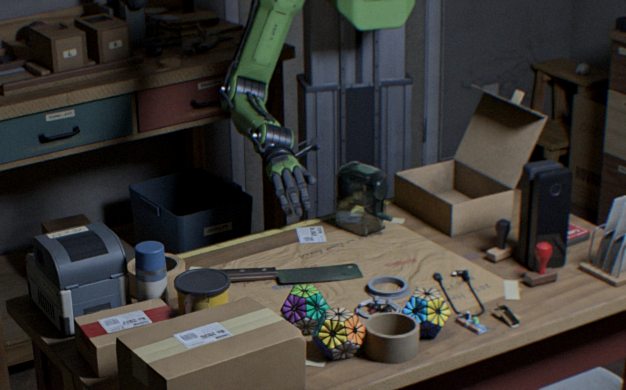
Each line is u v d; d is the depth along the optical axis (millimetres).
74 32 3425
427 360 2010
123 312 2111
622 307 2156
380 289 2242
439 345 2050
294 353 1906
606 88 4554
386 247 2396
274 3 2721
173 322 1964
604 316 2143
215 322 1955
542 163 2215
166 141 4289
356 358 2034
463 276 2253
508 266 2288
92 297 2152
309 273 2305
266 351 1879
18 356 3671
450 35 4623
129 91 3431
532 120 2416
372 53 2959
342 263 2348
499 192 2472
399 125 3043
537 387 2202
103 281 2148
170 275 2249
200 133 4225
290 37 4340
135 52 3658
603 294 2163
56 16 3906
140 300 2166
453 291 2215
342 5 2728
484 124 2532
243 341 1894
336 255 2381
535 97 4837
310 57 2957
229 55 3561
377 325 2063
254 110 2729
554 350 2183
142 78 3432
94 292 2150
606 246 2221
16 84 3368
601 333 2222
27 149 3401
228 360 1851
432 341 2063
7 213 4142
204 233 3824
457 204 2388
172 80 3474
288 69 4388
